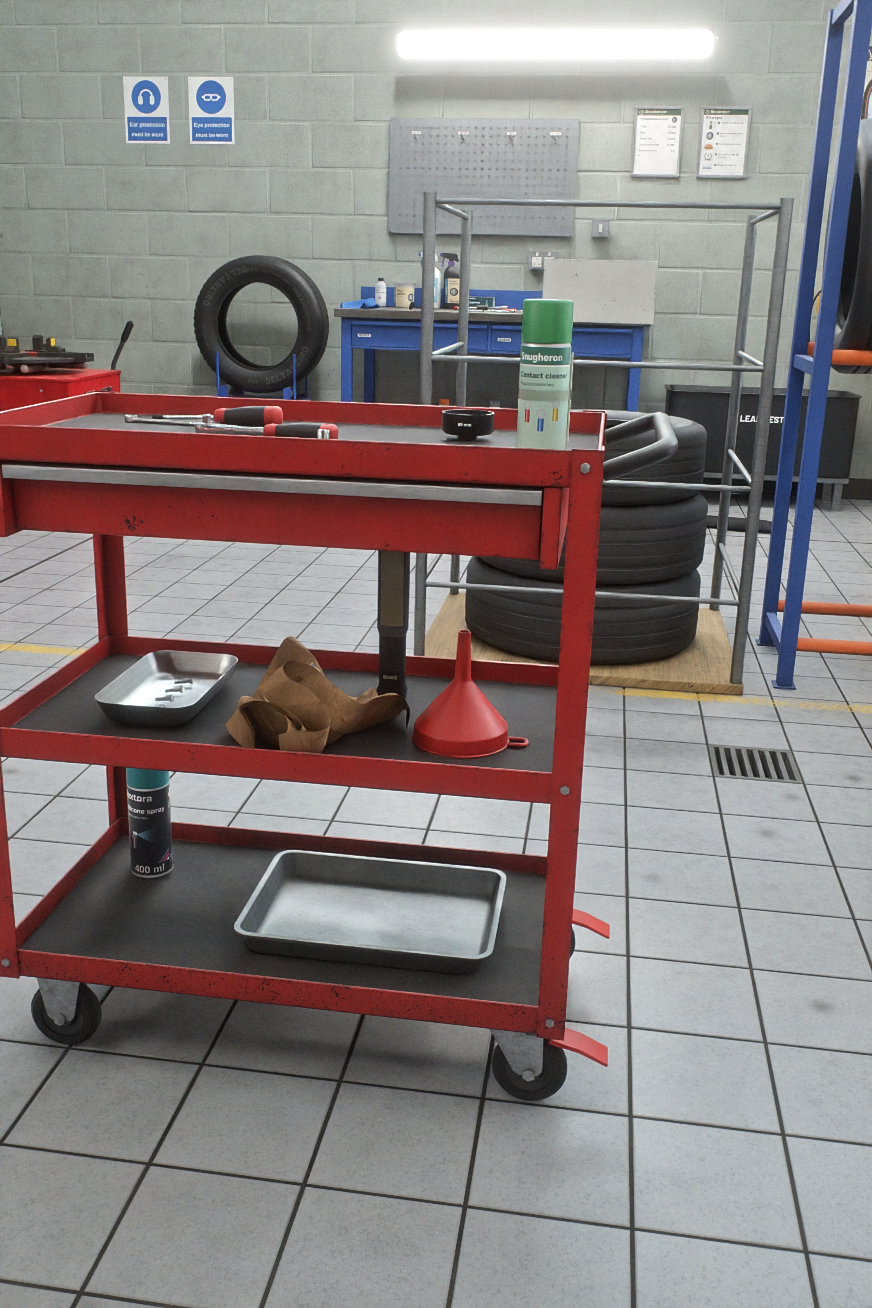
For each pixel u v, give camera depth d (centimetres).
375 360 642.8
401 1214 139.7
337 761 145.1
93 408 178.9
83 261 651.7
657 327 616.0
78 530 144.5
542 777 141.6
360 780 145.4
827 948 198.4
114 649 191.3
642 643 330.5
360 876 185.8
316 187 622.1
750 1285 131.0
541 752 155.5
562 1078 157.4
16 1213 138.4
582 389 630.6
